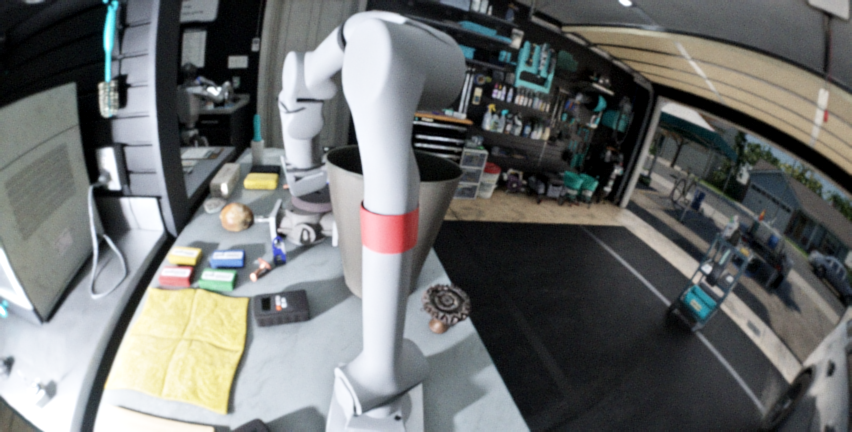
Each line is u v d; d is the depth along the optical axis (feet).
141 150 1.584
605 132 13.555
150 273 1.653
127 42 1.141
